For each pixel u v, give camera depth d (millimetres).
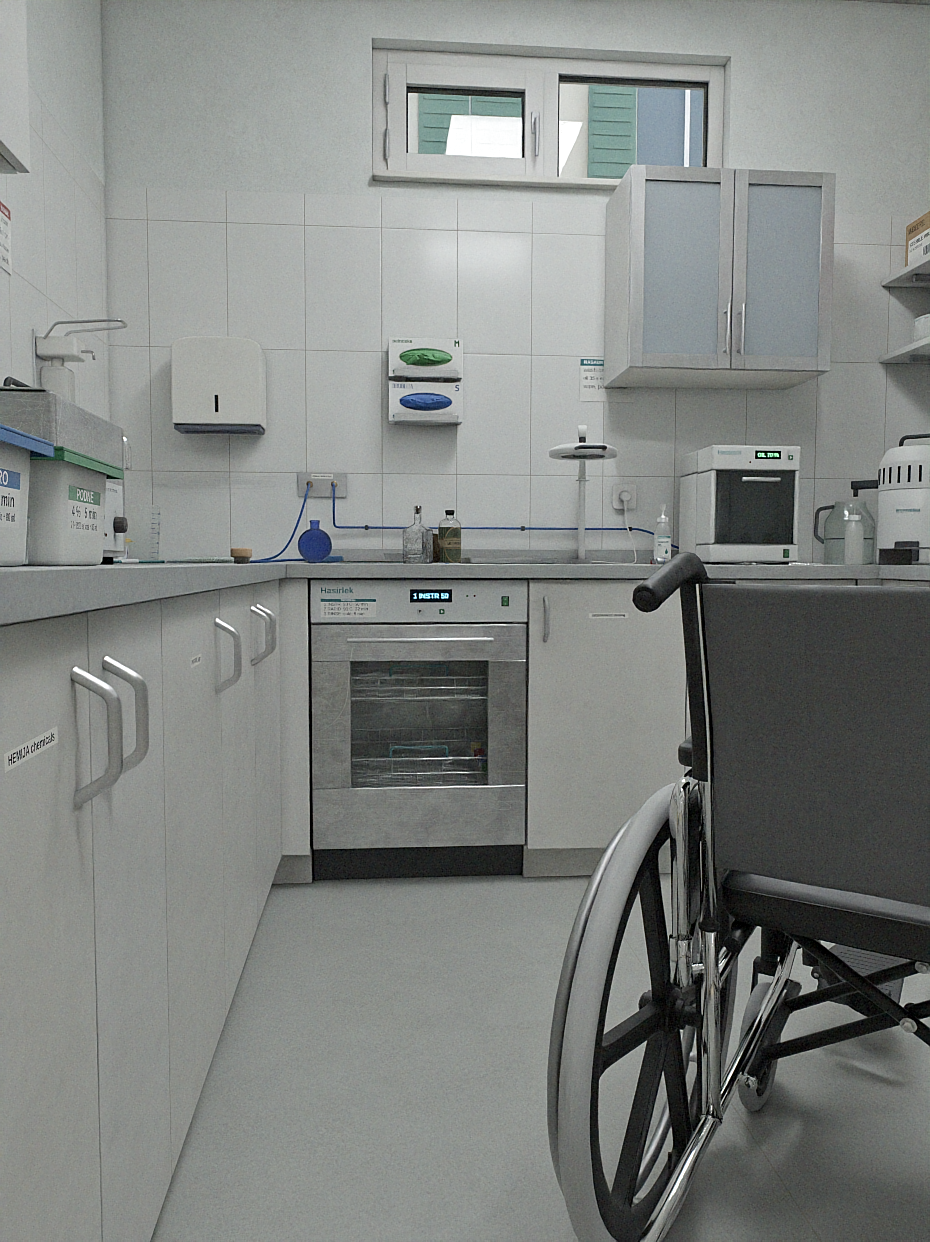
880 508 2977
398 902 2459
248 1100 1554
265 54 2963
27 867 717
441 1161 1397
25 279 2287
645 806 1162
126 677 912
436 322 3065
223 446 3032
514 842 2595
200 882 1400
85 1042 856
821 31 3112
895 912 1079
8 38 1383
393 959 2106
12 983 688
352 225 3021
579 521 3067
